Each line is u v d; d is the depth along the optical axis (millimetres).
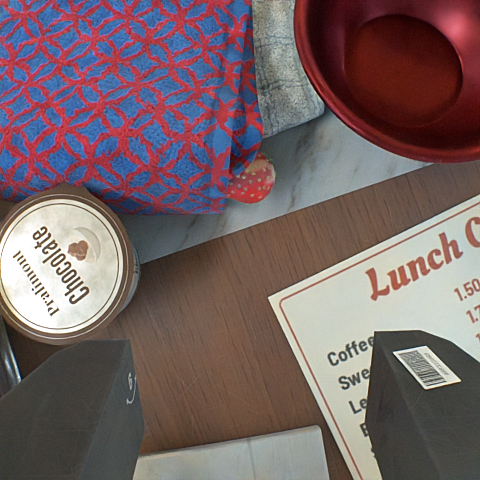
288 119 293
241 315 297
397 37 312
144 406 292
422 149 251
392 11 314
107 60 255
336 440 287
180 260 301
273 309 296
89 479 69
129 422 95
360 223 302
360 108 306
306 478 277
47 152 236
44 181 246
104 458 77
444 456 65
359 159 306
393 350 91
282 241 302
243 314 297
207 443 290
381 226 302
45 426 75
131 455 95
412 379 83
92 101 245
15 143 238
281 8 290
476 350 291
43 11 263
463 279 296
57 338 240
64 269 243
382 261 298
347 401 289
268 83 289
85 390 83
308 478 277
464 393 78
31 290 242
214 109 245
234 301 298
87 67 254
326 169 305
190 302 299
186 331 297
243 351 295
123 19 263
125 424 92
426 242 298
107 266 243
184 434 290
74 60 257
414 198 304
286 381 293
